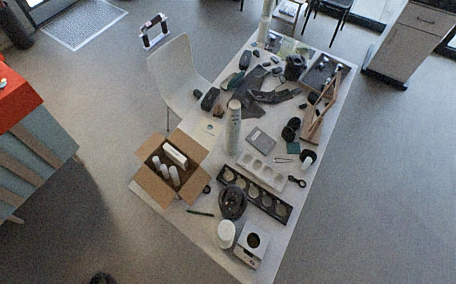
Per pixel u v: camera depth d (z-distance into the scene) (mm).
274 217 1041
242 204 1034
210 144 1259
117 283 1572
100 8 3331
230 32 3031
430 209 1824
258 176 1140
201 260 1643
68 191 1912
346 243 1697
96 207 1842
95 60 2755
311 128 1214
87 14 3253
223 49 2852
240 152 1233
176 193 1028
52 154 1640
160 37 2955
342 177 1967
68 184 1944
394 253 1662
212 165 1194
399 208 1829
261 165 1180
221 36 2987
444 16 1947
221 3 3397
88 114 2331
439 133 2196
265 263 959
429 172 1988
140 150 1148
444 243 1695
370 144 2136
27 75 2627
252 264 924
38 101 1405
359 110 2344
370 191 1902
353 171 1996
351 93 2465
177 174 1062
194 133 1296
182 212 1069
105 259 1649
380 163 2034
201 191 1053
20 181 1538
